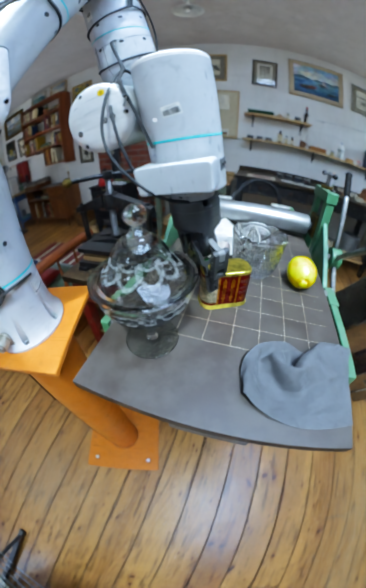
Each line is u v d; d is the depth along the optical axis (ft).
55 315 1.160
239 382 0.993
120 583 0.942
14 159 9.353
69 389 1.400
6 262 0.760
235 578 1.106
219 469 2.711
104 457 2.748
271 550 1.483
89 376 0.997
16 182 9.547
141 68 0.419
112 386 0.964
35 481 2.180
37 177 10.183
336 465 2.455
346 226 7.565
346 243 6.659
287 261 1.896
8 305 0.842
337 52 1.858
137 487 2.457
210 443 3.051
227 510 2.180
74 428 3.095
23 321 0.938
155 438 3.069
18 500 1.752
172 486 2.504
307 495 2.167
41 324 1.034
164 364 1.072
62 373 1.281
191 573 1.263
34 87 4.913
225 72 4.843
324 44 1.756
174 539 1.805
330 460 2.559
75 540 1.506
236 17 1.711
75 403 1.541
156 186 0.731
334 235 8.058
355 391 3.206
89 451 2.823
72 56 3.351
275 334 1.223
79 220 9.853
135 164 8.475
